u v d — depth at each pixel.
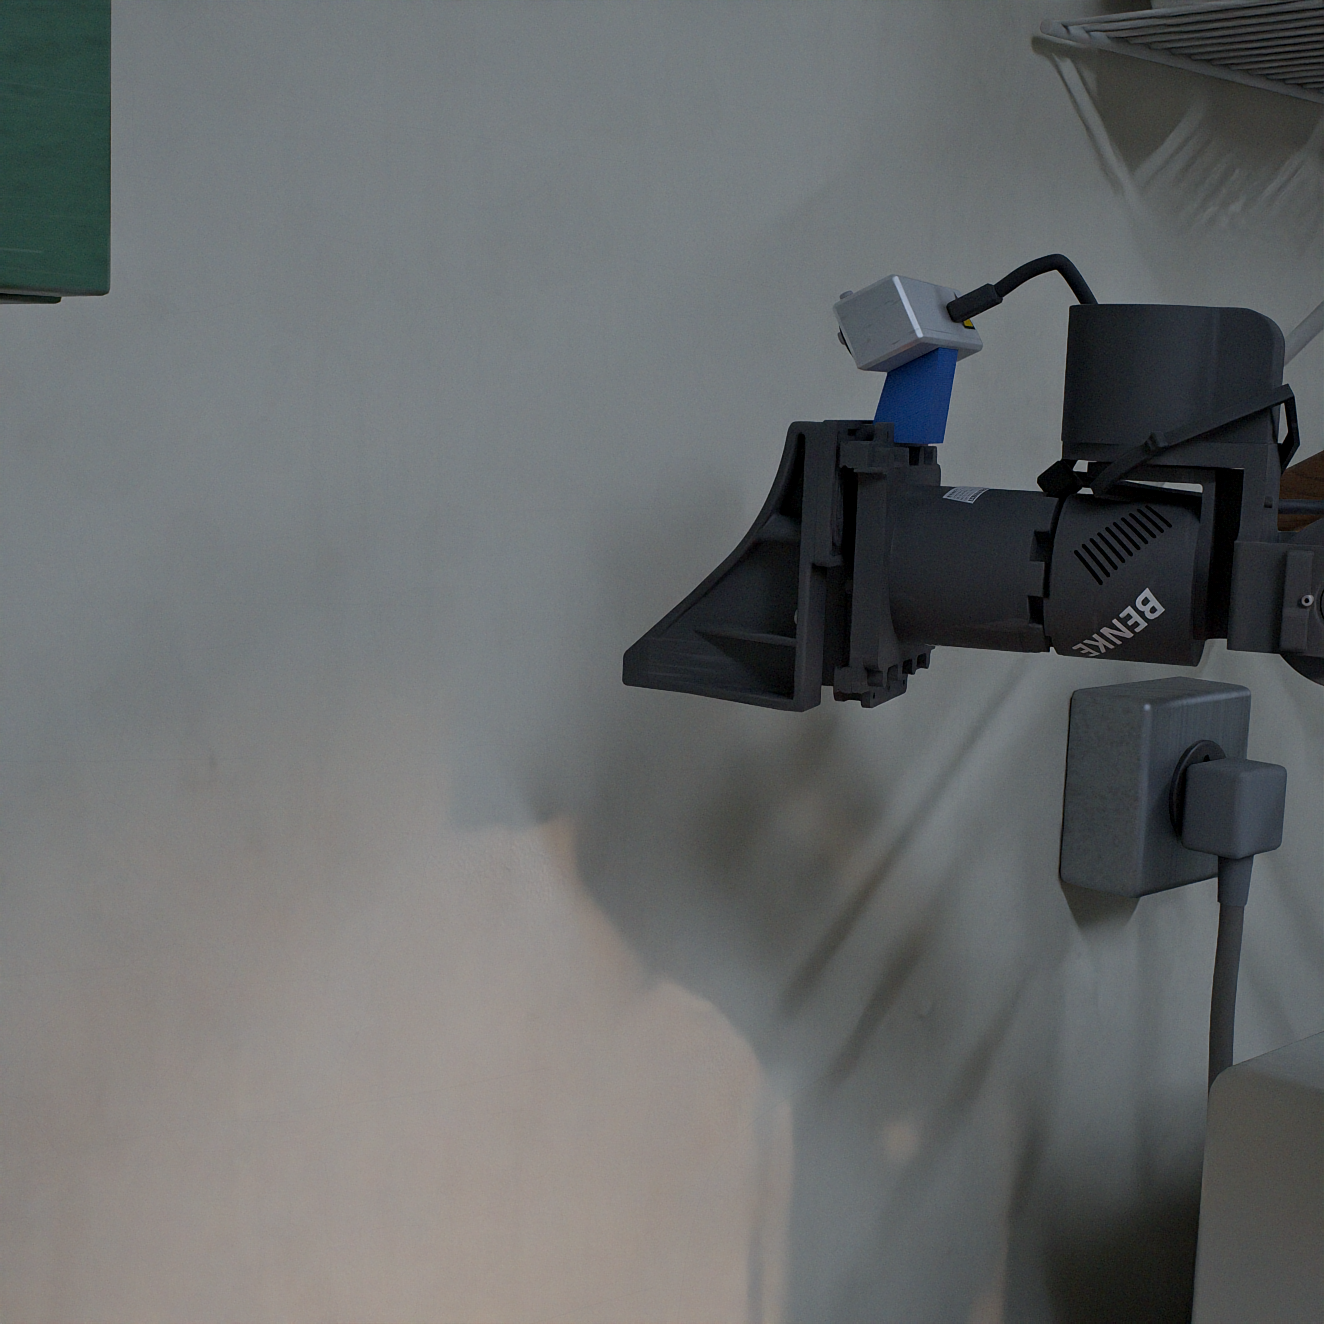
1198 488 1.196
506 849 0.857
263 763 0.768
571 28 0.828
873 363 0.690
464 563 0.823
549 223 0.832
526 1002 0.875
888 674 0.736
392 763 0.810
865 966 1.033
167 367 0.720
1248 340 0.670
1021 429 1.070
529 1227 0.892
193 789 0.748
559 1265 0.908
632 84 0.854
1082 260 1.090
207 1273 0.778
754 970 0.975
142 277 0.709
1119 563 0.683
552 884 0.877
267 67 0.733
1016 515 0.702
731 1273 0.990
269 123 0.736
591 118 0.841
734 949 0.963
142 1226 0.755
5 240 0.326
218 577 0.744
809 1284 1.033
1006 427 1.061
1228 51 1.092
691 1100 0.955
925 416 0.718
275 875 0.777
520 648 0.849
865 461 0.696
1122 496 0.696
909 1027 1.065
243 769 0.762
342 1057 0.810
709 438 0.911
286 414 0.756
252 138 0.732
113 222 0.699
